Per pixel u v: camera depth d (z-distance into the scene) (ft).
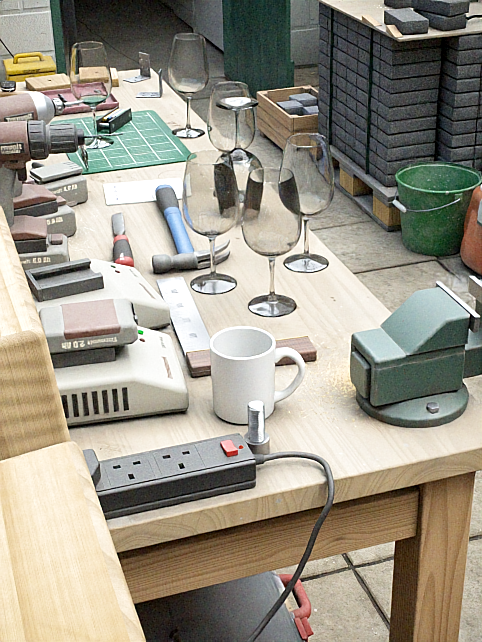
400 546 4.524
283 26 16.312
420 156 13.021
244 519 3.827
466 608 7.303
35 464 0.559
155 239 5.830
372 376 4.111
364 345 4.163
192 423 4.218
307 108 15.532
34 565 0.491
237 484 3.807
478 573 7.609
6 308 0.705
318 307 5.074
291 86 16.688
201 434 4.149
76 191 6.255
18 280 0.740
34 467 0.557
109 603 0.463
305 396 4.376
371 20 12.581
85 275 4.795
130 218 6.102
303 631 5.350
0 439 0.699
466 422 4.181
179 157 6.973
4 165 5.133
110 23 23.537
